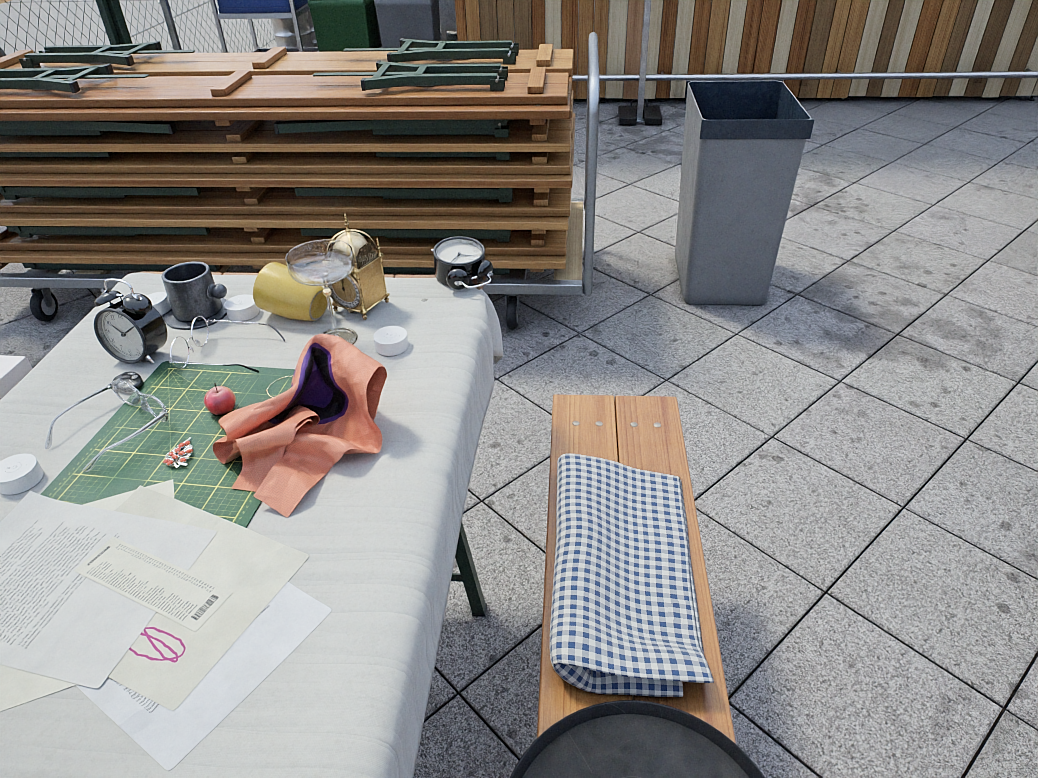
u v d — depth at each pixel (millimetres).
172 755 693
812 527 1909
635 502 1320
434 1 4797
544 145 2320
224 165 2440
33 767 688
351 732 698
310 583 848
